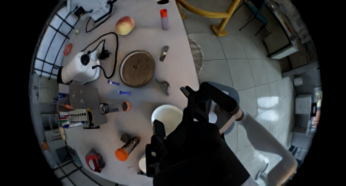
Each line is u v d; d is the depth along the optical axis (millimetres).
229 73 1067
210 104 734
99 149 261
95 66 256
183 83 288
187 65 294
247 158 920
